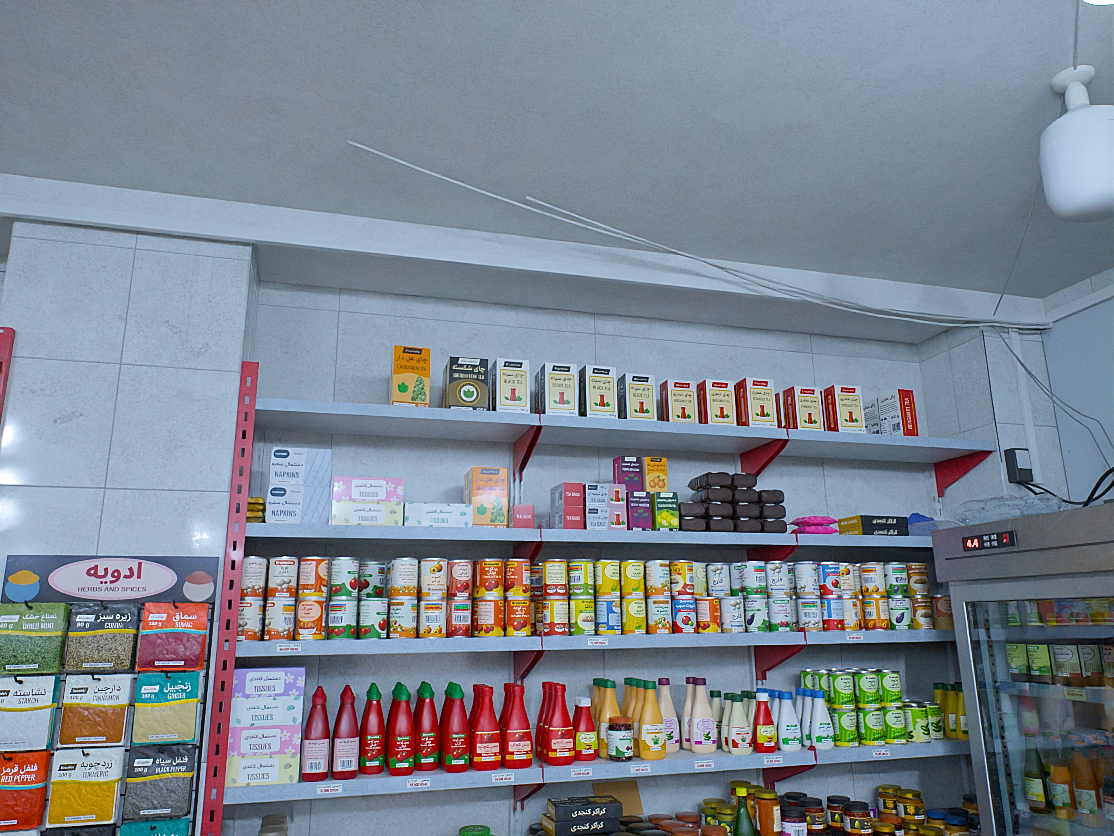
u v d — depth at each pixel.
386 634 2.338
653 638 2.351
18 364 2.055
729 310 2.909
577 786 2.503
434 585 2.224
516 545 2.569
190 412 2.141
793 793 2.599
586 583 2.348
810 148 2.062
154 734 1.873
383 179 2.181
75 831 1.789
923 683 2.925
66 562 1.962
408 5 1.569
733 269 2.558
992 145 2.059
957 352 3.075
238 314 2.239
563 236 2.516
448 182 2.200
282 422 2.383
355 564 2.198
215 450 2.136
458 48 1.688
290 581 2.138
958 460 3.019
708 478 2.534
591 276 2.514
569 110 1.897
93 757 1.836
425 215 2.376
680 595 2.428
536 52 1.702
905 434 2.787
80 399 2.075
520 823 2.407
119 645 1.905
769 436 2.615
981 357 2.959
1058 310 2.958
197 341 2.190
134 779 1.857
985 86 1.830
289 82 1.787
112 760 1.841
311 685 2.366
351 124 1.940
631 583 2.395
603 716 2.357
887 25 1.638
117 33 1.633
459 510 2.299
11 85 1.785
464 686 2.482
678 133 1.992
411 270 2.547
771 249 2.622
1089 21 1.633
